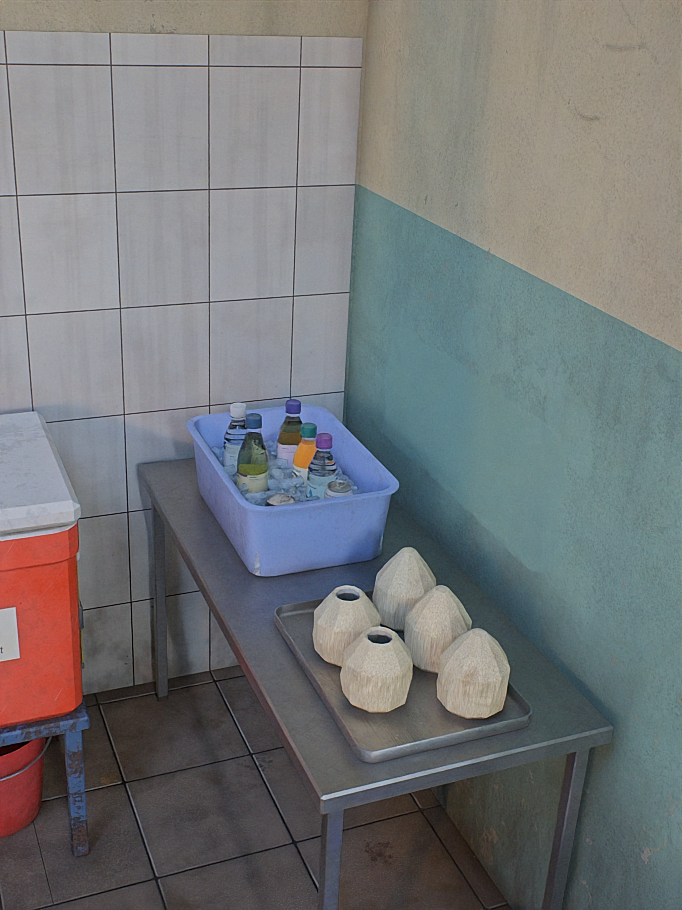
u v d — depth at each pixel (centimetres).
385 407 253.5
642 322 163.5
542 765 206.5
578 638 189.8
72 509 197.0
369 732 172.5
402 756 168.0
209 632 287.4
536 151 184.0
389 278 243.2
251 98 235.1
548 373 188.6
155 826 241.1
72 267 235.5
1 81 215.6
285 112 239.1
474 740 172.6
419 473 240.8
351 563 219.3
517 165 189.9
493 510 212.2
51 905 220.7
